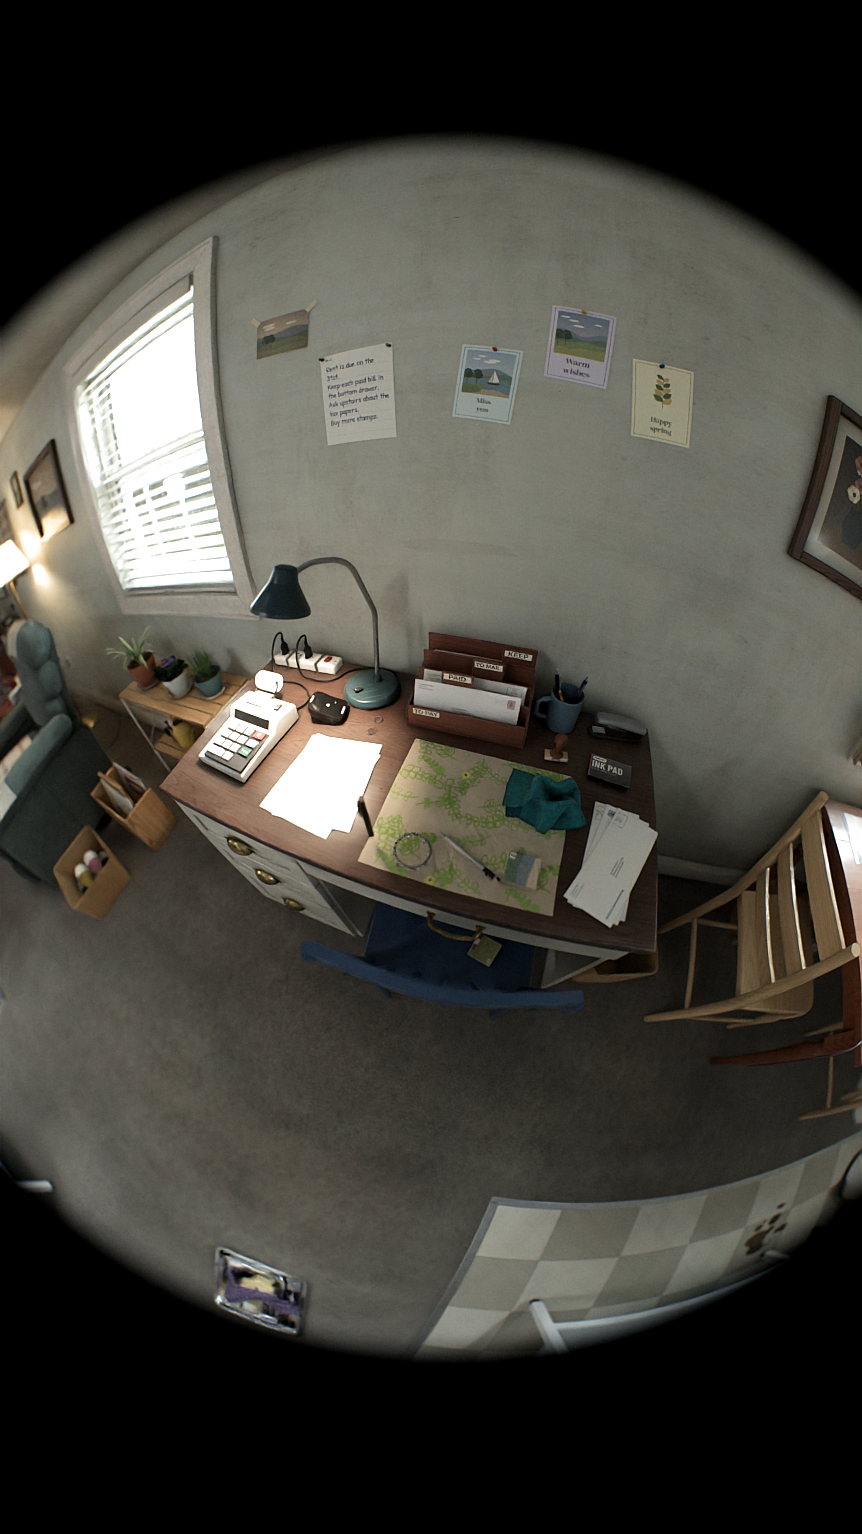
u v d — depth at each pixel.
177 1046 0.811
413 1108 0.800
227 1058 0.832
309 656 1.010
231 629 1.115
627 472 0.512
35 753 0.923
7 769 0.967
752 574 0.540
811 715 0.676
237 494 0.737
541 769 0.795
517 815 0.712
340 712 0.877
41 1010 0.662
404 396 0.509
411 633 0.941
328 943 1.187
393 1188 0.579
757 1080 0.681
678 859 1.286
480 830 0.692
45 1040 0.573
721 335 0.228
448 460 0.598
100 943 0.999
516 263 0.245
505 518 0.660
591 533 0.627
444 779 0.772
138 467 0.745
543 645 0.852
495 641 0.886
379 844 0.666
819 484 0.324
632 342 0.317
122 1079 0.631
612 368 0.371
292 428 0.589
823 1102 0.458
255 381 0.495
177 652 1.305
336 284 0.308
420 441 0.578
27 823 0.892
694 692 0.791
